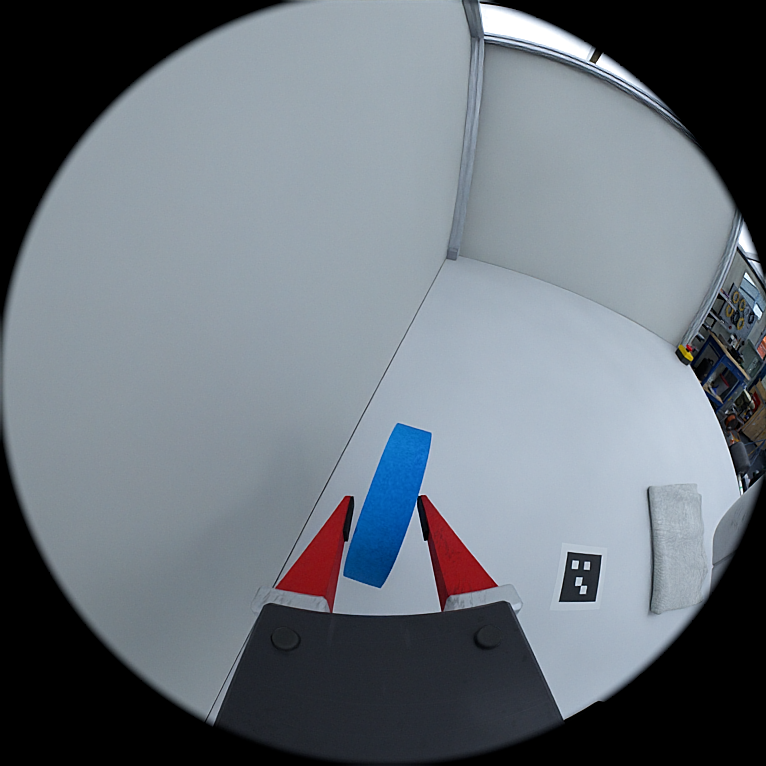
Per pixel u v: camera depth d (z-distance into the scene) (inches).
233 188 2.69
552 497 10.82
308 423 8.02
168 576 2.65
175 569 2.89
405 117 6.58
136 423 2.33
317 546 3.43
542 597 7.13
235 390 4.42
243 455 5.05
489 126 19.57
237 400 4.54
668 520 7.47
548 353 19.46
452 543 3.51
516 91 13.91
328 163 4.44
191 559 3.41
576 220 23.82
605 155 14.79
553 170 20.50
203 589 3.64
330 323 7.58
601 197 19.50
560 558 8.38
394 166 7.70
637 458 11.85
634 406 15.39
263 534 6.46
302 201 4.34
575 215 23.41
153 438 2.66
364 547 4.18
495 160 23.00
